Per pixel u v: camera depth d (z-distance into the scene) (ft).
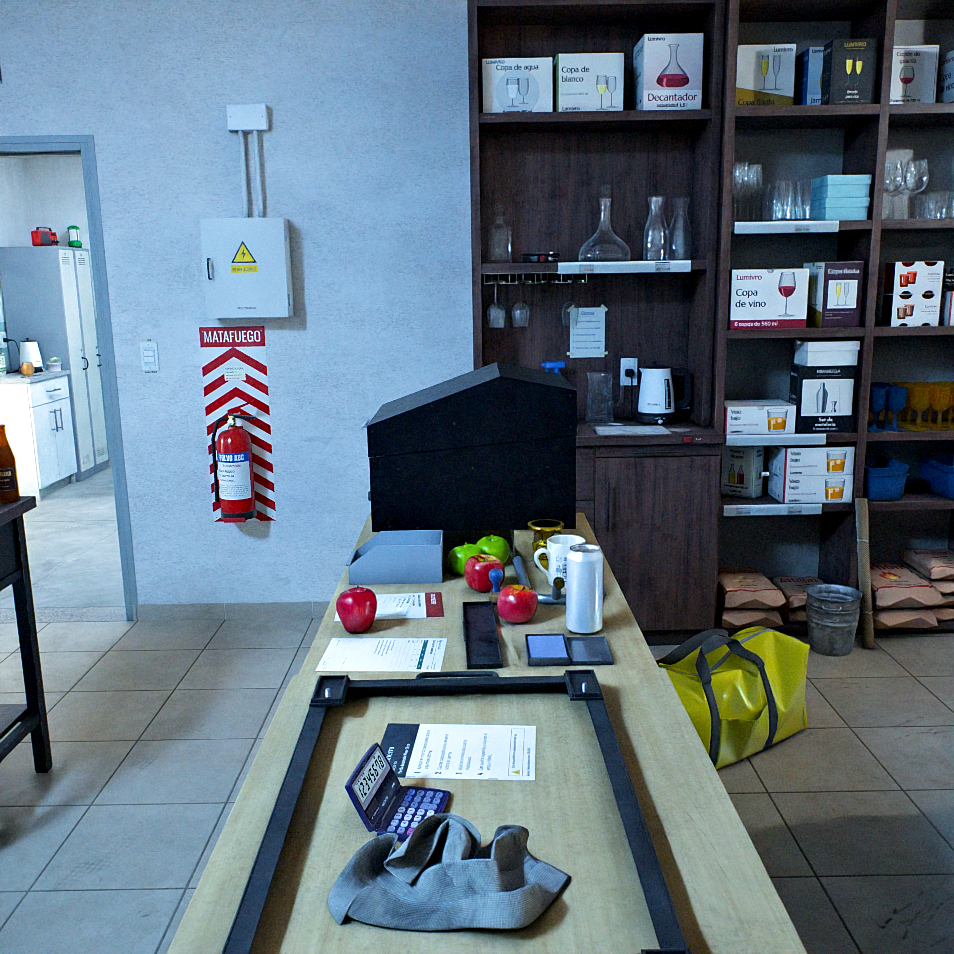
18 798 9.245
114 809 9.024
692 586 12.417
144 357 13.253
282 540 13.873
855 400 12.430
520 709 4.513
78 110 12.631
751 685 9.563
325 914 3.069
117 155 12.752
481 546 6.933
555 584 5.930
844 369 12.345
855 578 12.853
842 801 8.955
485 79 11.927
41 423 22.111
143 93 12.593
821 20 12.398
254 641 13.214
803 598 12.958
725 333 12.158
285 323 13.227
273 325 13.232
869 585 12.515
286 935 2.974
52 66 12.516
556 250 12.986
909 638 12.931
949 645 12.665
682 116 11.769
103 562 17.127
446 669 5.155
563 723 4.363
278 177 12.824
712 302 12.234
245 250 12.616
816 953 6.952
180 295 13.139
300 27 12.438
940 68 12.468
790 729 9.988
